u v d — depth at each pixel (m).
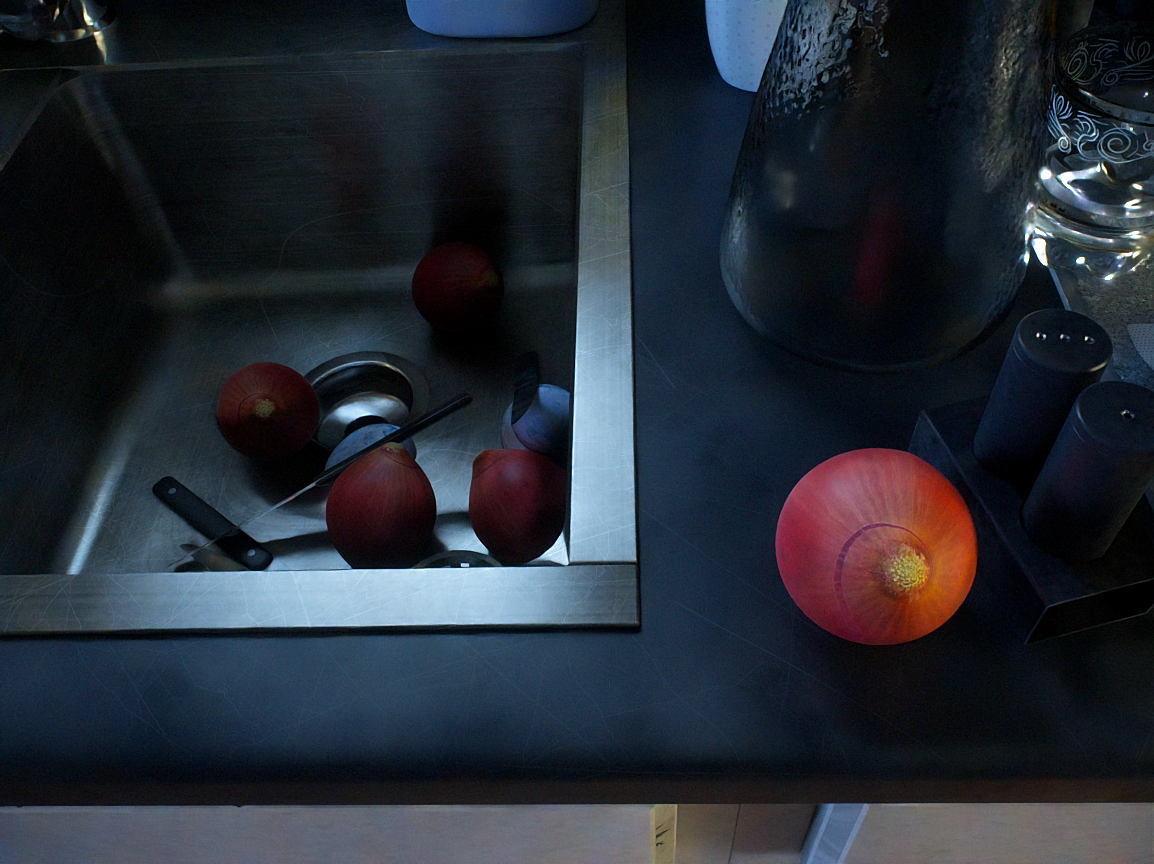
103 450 0.715
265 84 0.696
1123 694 0.352
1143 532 0.360
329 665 0.379
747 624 0.380
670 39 0.671
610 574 0.394
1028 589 0.353
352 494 0.601
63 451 0.673
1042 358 0.336
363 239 0.799
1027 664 0.363
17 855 0.466
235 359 0.784
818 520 0.333
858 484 0.331
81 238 0.703
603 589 0.390
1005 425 0.364
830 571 0.326
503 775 0.352
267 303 0.822
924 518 0.321
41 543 0.646
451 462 0.703
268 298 0.825
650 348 0.480
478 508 0.608
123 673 0.382
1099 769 0.340
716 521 0.412
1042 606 0.346
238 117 0.716
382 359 0.778
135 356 0.770
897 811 0.399
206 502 0.692
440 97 0.701
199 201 0.773
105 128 0.720
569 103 0.698
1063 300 0.483
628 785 0.354
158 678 0.379
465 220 0.783
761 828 0.477
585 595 0.389
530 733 0.356
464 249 0.741
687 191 0.560
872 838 0.425
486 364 0.764
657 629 0.381
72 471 0.683
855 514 0.325
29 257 0.643
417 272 0.749
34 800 0.378
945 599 0.324
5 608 0.401
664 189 0.562
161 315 0.807
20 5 0.643
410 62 0.681
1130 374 0.445
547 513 0.598
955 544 0.324
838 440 0.436
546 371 0.752
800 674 0.365
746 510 0.415
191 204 0.776
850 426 0.441
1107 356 0.335
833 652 0.370
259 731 0.362
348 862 0.465
